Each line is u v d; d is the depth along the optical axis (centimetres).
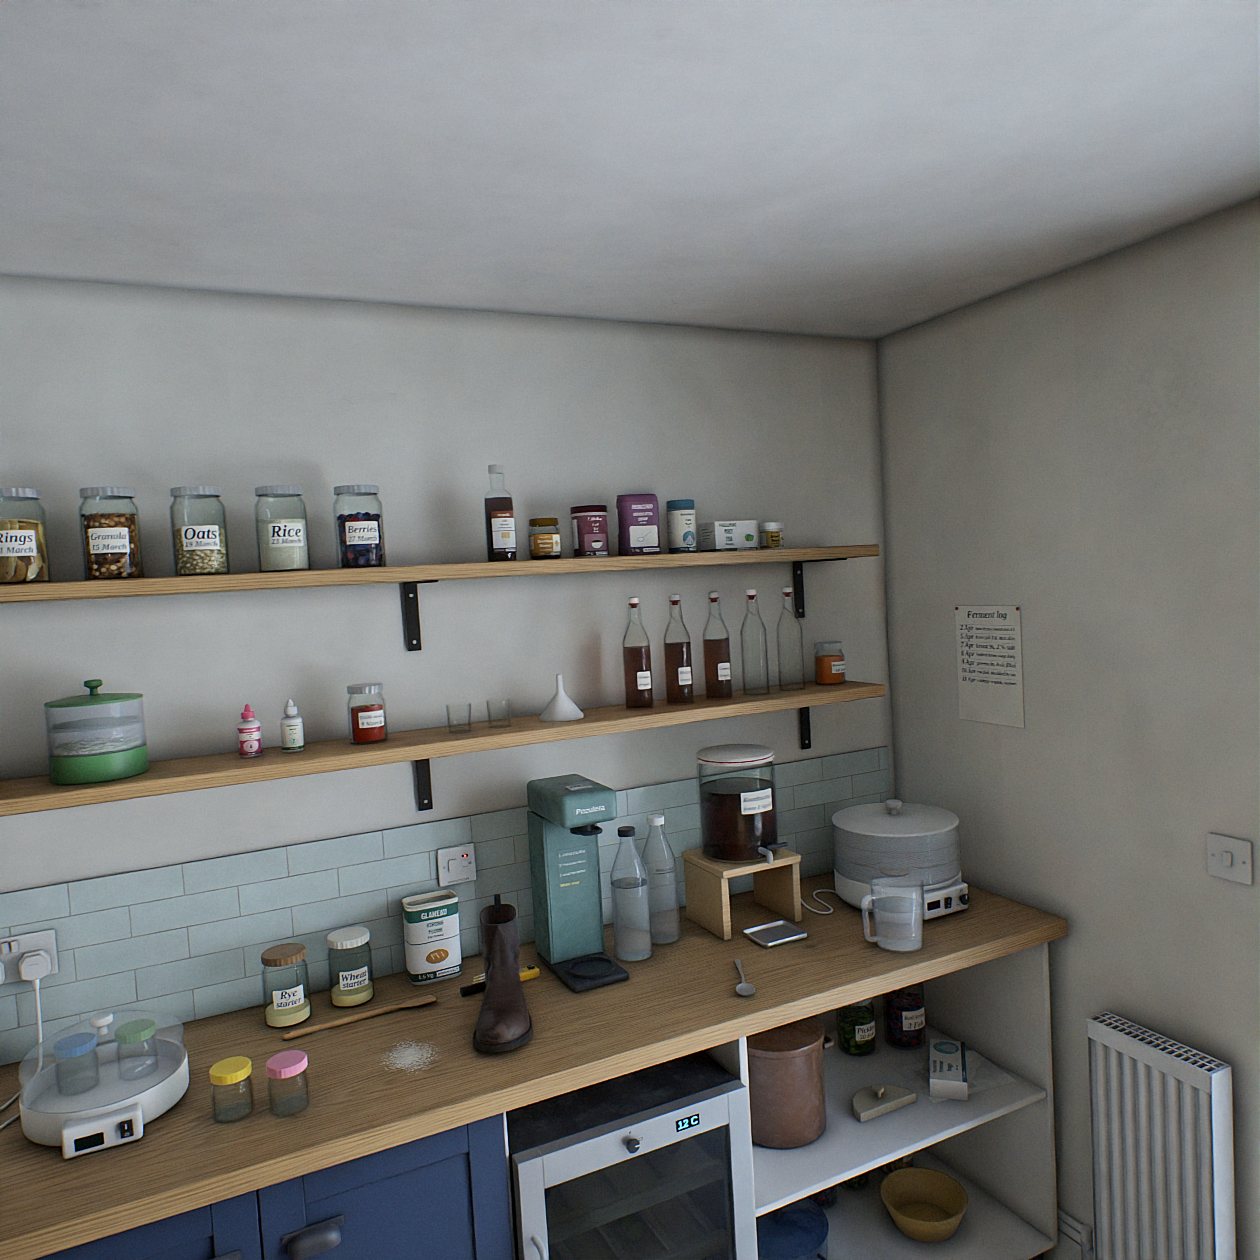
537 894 211.7
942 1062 233.5
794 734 258.5
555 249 179.6
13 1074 175.3
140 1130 151.1
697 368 242.4
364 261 180.1
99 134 126.0
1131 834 206.7
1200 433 186.4
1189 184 165.4
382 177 144.0
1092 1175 211.8
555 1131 172.8
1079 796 218.0
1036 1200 232.4
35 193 142.7
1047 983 225.6
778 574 254.9
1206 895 192.5
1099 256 202.9
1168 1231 196.6
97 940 185.3
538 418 223.8
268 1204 147.2
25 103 117.3
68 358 181.5
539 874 209.5
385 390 208.0
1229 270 179.1
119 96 116.9
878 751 270.6
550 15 105.3
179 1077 161.6
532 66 115.5
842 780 265.1
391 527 209.3
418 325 210.8
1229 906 188.3
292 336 199.3
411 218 160.6
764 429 251.9
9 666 178.5
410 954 204.3
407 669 211.6
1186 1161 190.7
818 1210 227.8
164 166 136.3
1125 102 133.6
